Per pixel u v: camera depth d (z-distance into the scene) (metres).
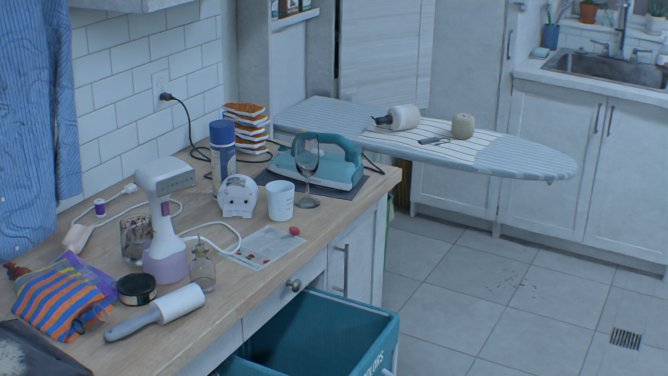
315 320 1.894
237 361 1.587
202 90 2.190
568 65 3.509
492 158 2.169
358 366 1.577
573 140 3.163
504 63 3.180
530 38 3.339
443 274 3.258
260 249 1.630
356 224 1.971
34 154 1.538
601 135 3.080
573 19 3.573
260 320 1.608
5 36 1.413
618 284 3.184
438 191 3.623
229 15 2.230
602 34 3.462
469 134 2.291
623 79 3.396
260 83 2.317
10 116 1.460
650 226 3.126
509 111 3.265
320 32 2.620
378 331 1.807
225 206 1.765
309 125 2.397
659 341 2.777
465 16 3.191
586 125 3.105
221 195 1.744
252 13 2.226
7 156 1.483
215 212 1.793
